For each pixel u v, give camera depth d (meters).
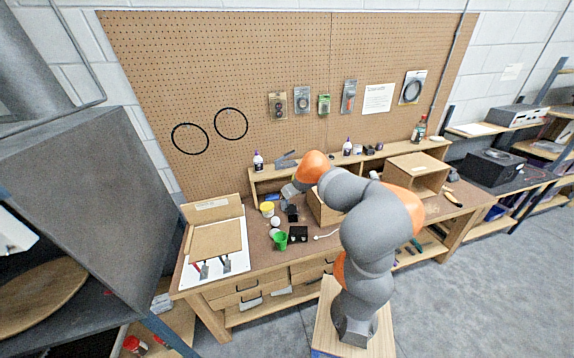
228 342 1.493
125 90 1.031
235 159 1.397
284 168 1.421
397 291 1.760
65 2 0.821
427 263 1.978
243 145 1.359
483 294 1.712
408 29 1.268
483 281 1.806
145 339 1.380
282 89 1.238
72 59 0.915
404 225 0.421
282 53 1.132
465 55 1.520
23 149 0.546
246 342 1.489
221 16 0.971
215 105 1.174
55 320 0.883
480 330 1.496
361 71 1.325
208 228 1.285
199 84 1.095
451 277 1.849
